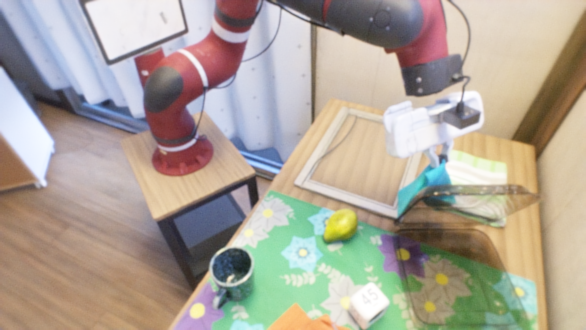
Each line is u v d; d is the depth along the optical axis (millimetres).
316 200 867
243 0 796
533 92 985
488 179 894
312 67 1240
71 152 2024
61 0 1526
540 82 960
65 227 1625
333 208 847
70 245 1552
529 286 692
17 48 2090
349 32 476
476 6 906
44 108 2367
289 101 1329
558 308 644
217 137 1229
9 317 1317
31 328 1286
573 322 585
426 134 587
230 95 1550
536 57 924
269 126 1579
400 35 449
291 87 1283
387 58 1108
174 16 882
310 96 1309
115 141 2095
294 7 502
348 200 851
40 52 1934
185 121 1013
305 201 864
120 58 815
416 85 565
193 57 882
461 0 912
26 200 1752
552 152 900
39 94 2372
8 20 1789
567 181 767
